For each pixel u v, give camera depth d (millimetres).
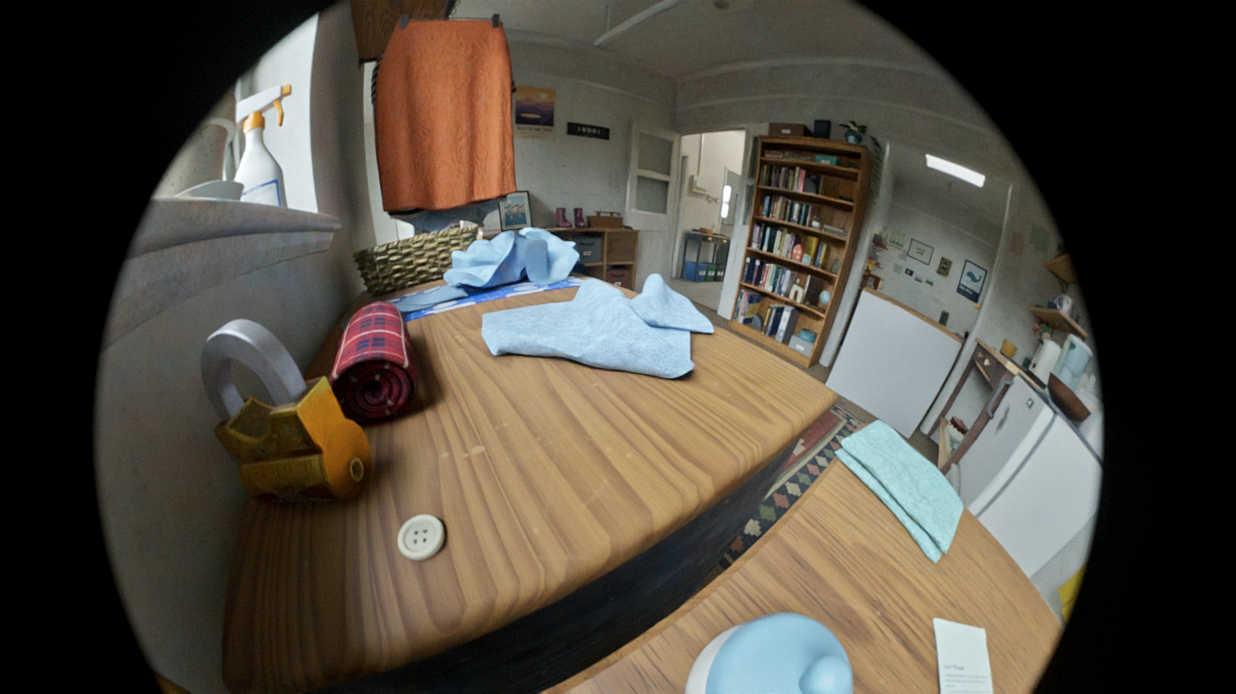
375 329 165
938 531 93
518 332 218
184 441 65
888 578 96
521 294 386
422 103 398
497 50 358
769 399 194
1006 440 361
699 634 91
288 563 84
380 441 149
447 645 85
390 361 144
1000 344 731
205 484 79
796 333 2226
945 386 1216
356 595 82
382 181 476
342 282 465
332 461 99
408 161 479
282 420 78
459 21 237
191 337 71
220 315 102
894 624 77
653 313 265
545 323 277
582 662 375
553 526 116
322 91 170
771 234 1842
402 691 125
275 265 187
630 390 194
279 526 96
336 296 420
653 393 192
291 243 202
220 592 65
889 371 1372
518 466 140
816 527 124
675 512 125
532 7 645
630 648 89
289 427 81
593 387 196
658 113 1993
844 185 1266
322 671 58
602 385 198
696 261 3973
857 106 775
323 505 111
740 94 1419
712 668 57
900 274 2892
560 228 2187
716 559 387
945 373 1035
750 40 797
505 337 217
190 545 54
